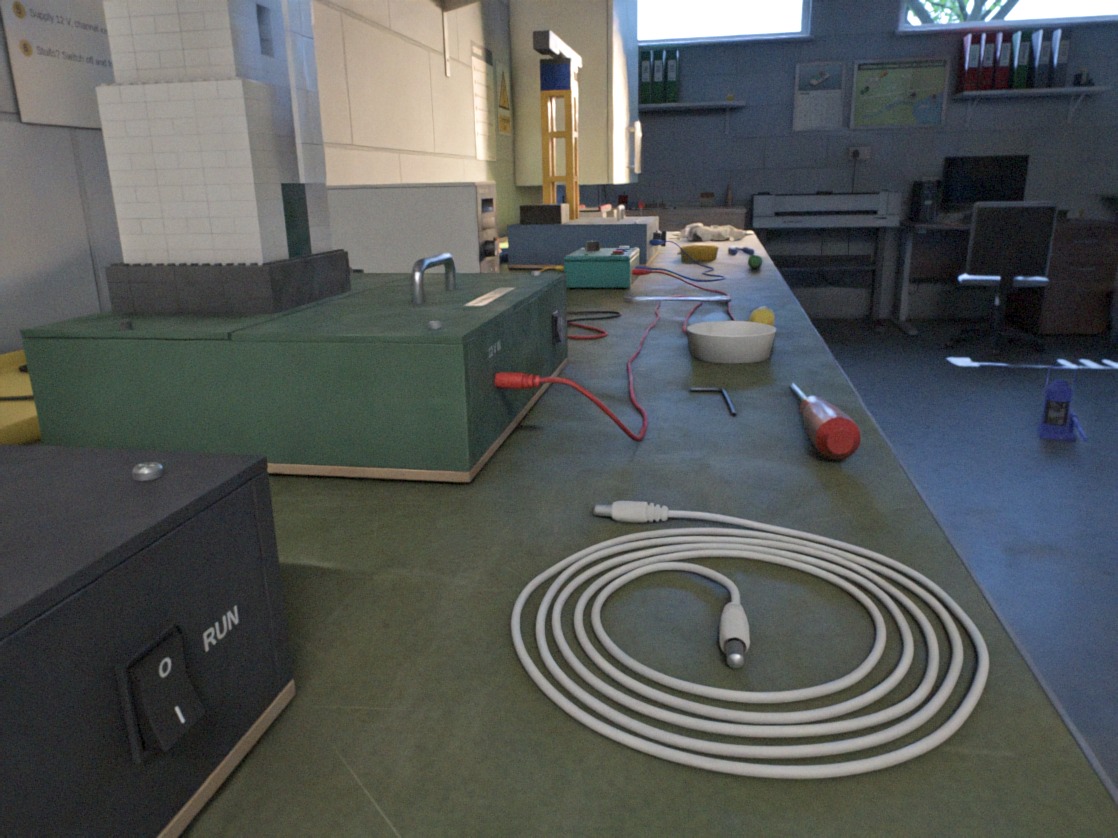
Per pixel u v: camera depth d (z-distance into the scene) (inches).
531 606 12.36
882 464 18.11
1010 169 221.80
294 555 14.26
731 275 54.37
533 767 8.95
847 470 17.79
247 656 9.01
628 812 8.28
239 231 19.67
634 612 12.12
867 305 248.22
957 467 121.07
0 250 29.66
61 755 6.44
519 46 99.88
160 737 7.22
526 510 16.00
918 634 11.37
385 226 45.51
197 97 18.96
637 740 9.16
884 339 217.06
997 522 101.68
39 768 6.23
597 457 18.99
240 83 18.68
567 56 64.67
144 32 19.10
